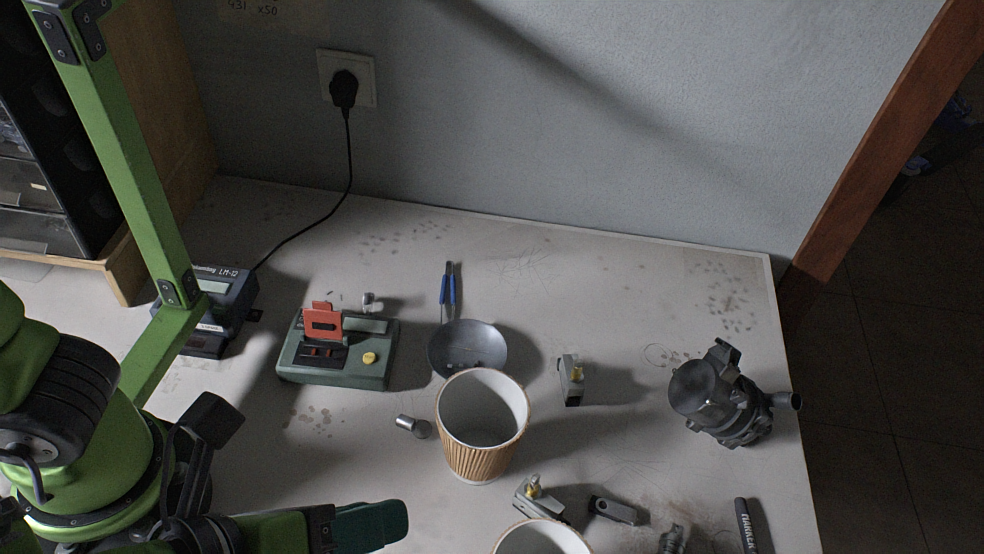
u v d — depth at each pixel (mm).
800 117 951
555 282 1038
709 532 804
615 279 1050
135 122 678
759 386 940
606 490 828
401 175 1120
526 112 1001
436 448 848
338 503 797
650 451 865
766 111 951
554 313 999
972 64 862
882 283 2129
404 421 850
